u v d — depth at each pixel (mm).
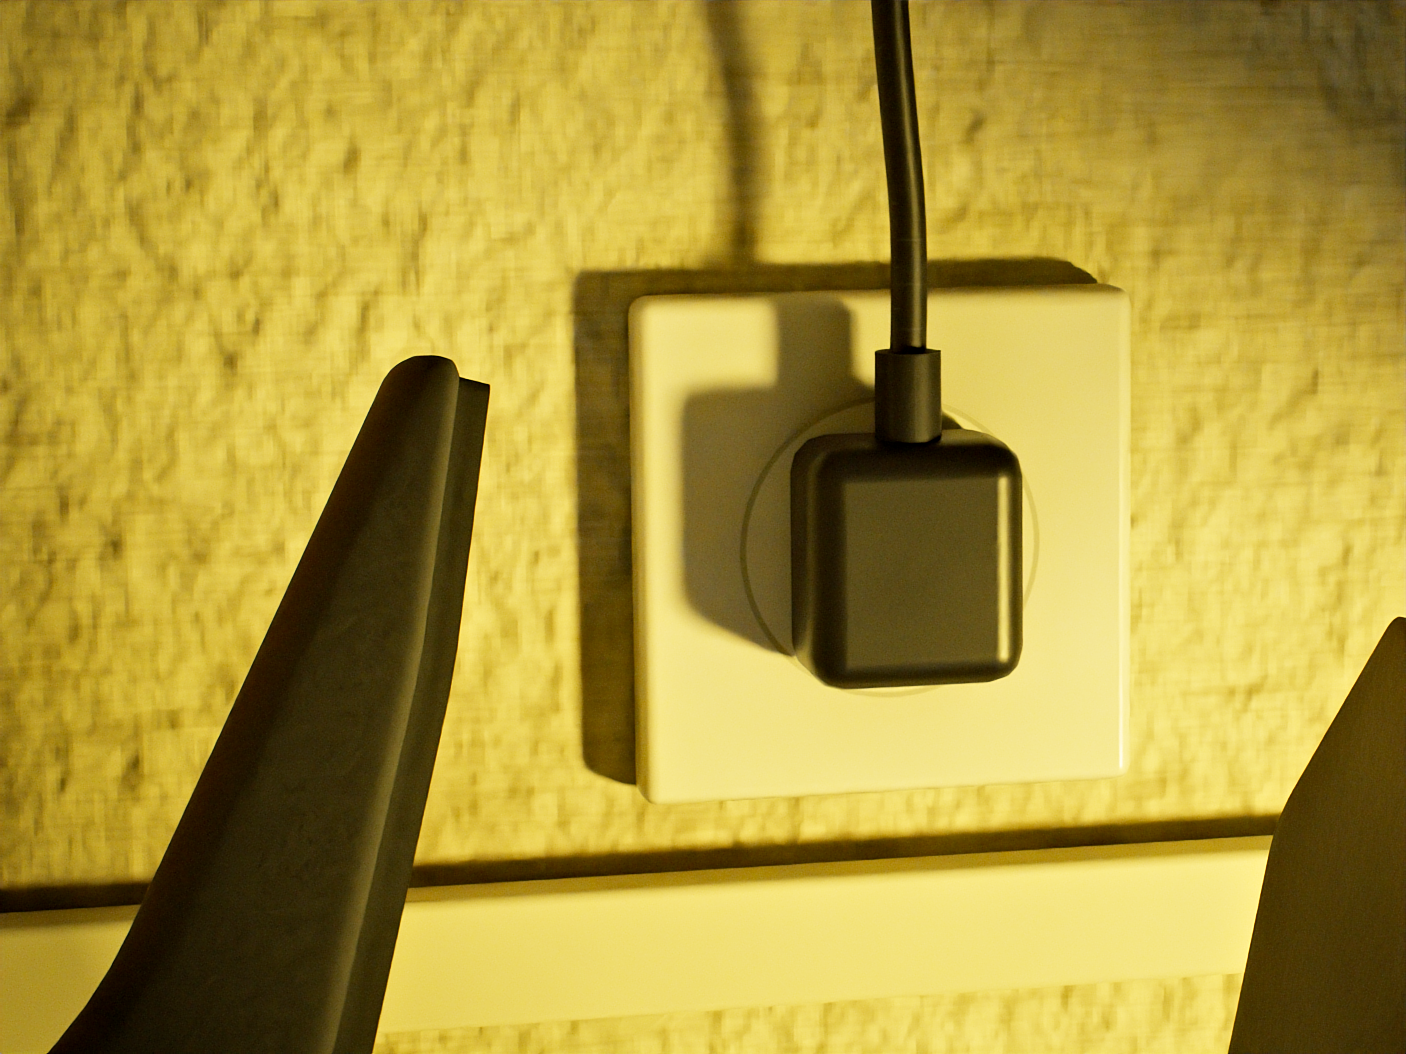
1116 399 633
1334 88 647
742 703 624
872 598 602
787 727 627
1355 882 124
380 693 106
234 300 608
